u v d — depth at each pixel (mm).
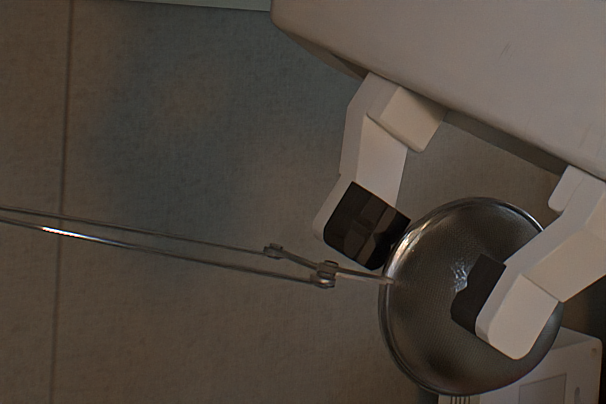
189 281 828
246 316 855
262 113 848
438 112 459
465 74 423
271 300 864
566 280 398
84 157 780
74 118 774
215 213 835
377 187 447
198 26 816
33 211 400
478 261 402
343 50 458
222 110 831
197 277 831
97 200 787
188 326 831
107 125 787
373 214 436
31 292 769
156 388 821
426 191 931
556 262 392
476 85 419
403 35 444
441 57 431
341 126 884
